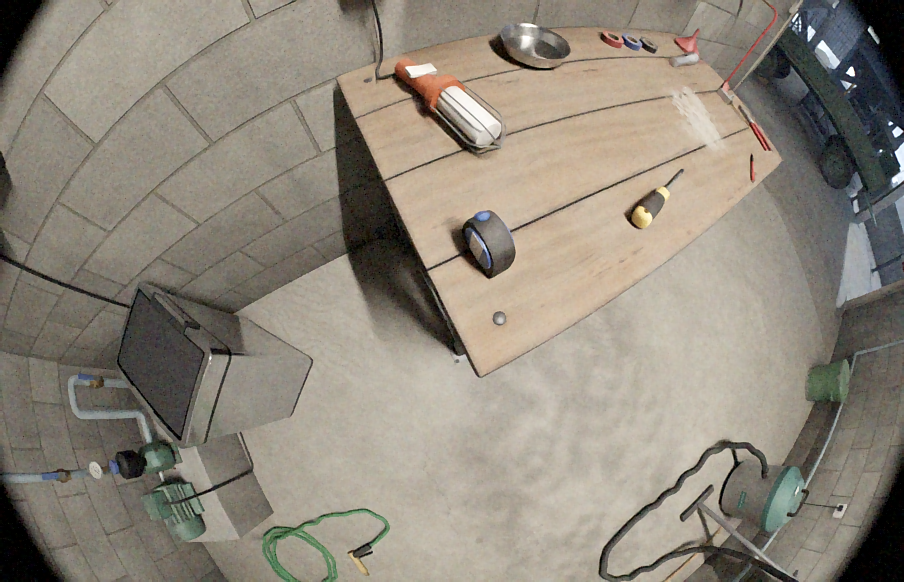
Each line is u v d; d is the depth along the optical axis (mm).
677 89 522
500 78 485
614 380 1123
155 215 501
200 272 798
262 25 319
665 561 802
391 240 1272
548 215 407
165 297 584
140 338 523
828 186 1687
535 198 414
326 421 1068
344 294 1208
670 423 1060
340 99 566
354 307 1194
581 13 545
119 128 273
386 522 944
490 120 380
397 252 1258
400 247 1258
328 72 486
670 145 460
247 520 753
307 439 1043
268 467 996
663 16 576
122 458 444
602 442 1052
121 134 286
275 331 1159
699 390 1096
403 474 1020
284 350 973
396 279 1227
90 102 181
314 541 895
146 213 475
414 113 455
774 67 1719
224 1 237
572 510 969
